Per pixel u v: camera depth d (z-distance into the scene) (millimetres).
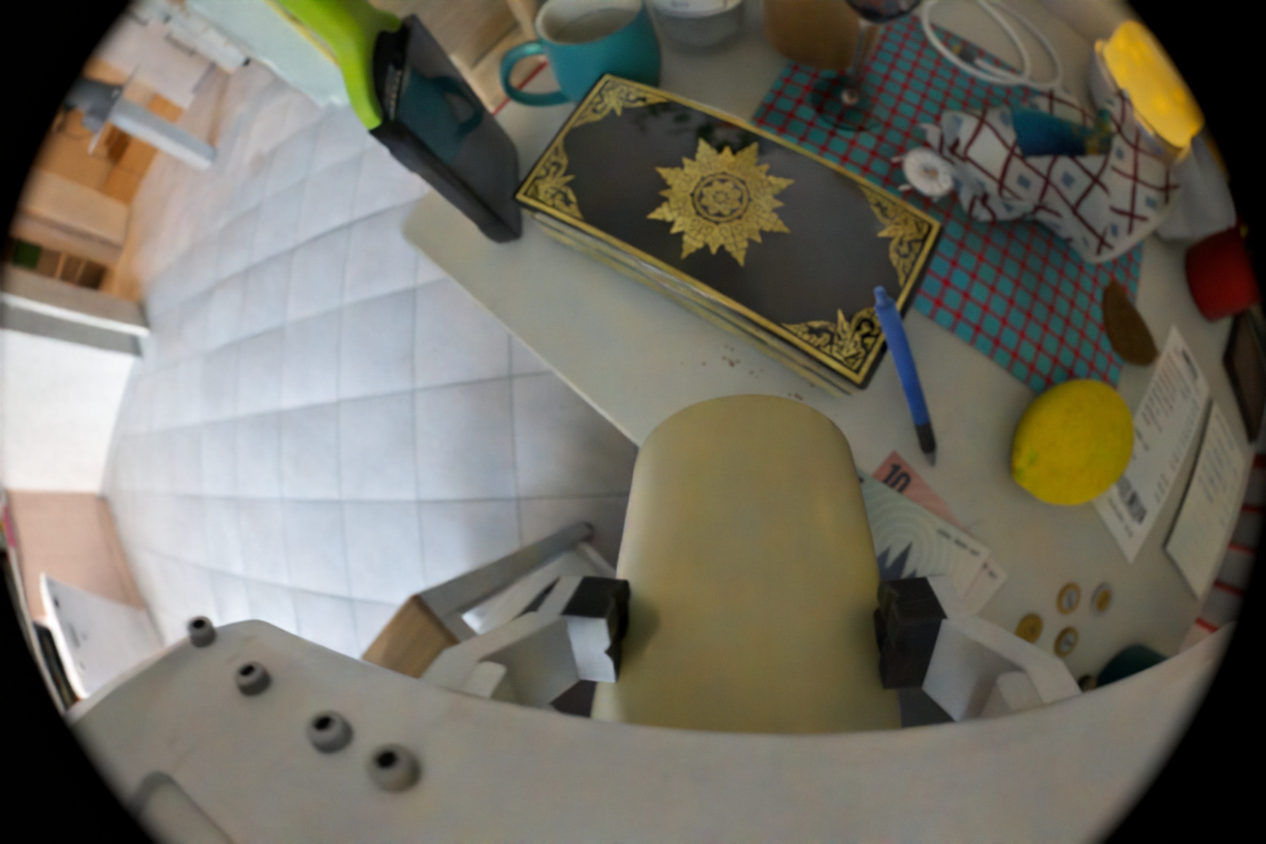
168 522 1472
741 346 293
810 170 224
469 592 531
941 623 68
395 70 208
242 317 1419
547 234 318
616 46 245
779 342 231
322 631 1216
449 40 480
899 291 211
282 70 1082
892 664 72
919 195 270
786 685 72
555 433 1105
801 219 224
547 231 306
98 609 1116
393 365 1224
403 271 1250
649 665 85
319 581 1229
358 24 145
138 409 1616
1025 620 232
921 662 71
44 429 1134
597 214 250
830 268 220
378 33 171
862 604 89
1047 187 235
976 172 245
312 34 1065
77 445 1395
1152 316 222
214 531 1374
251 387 1368
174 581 1445
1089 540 227
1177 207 181
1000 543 245
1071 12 228
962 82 268
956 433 259
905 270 211
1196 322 206
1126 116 183
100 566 1365
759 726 67
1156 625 196
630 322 310
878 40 286
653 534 112
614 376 309
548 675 83
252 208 1489
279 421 1317
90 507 1510
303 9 121
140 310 1708
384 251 1275
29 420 1013
